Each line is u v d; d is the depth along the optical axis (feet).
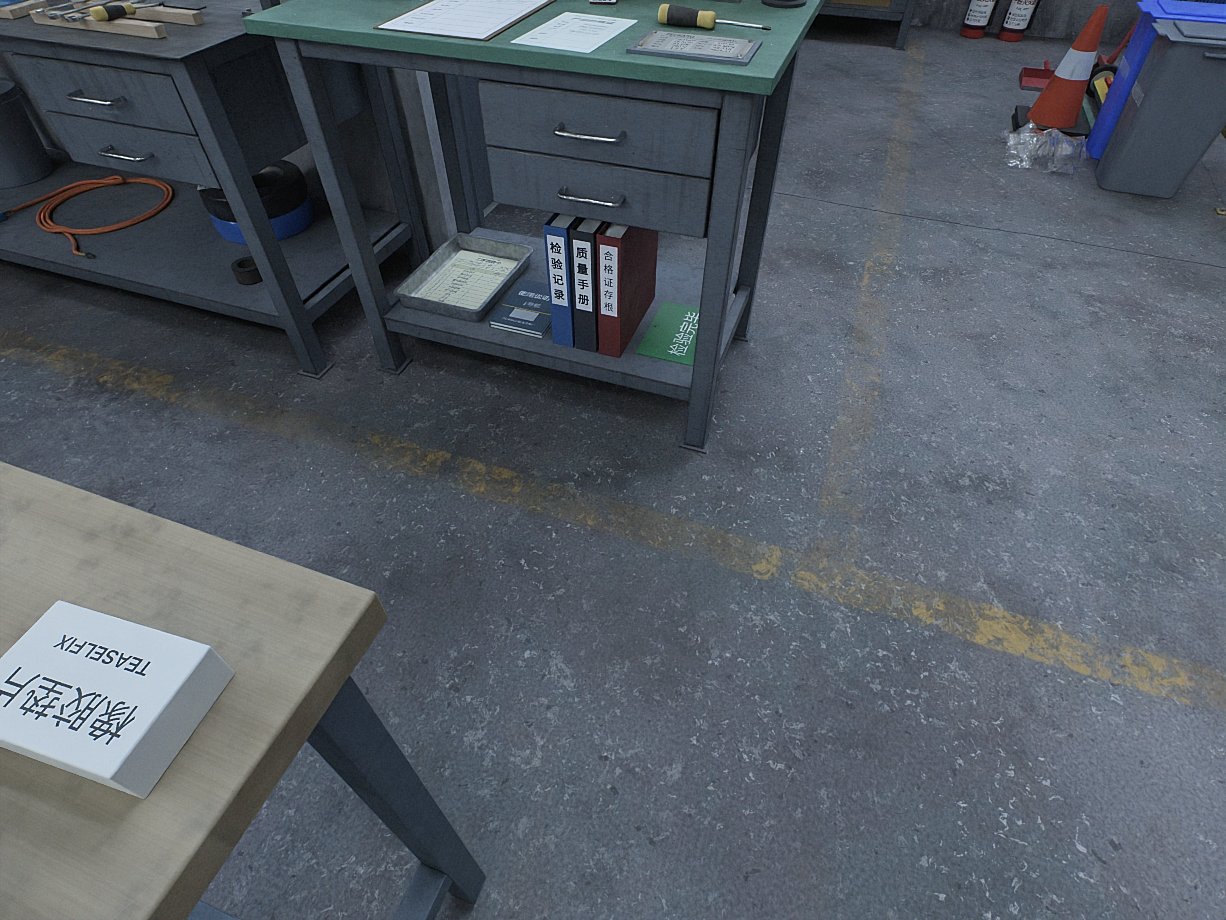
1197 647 4.170
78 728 1.121
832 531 4.803
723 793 3.591
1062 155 9.307
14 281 7.137
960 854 3.388
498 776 3.654
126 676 1.185
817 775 3.653
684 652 4.157
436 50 3.728
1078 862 3.362
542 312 5.572
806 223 7.973
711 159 3.728
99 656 1.211
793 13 4.046
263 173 6.749
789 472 5.200
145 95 4.449
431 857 2.513
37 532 1.549
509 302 5.675
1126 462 5.263
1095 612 4.343
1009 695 3.961
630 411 5.690
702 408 5.055
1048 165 9.082
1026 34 13.302
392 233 6.658
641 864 3.362
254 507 4.973
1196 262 7.334
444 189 6.816
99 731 1.118
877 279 7.115
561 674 4.060
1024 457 5.304
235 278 6.072
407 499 5.022
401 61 3.967
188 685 1.192
